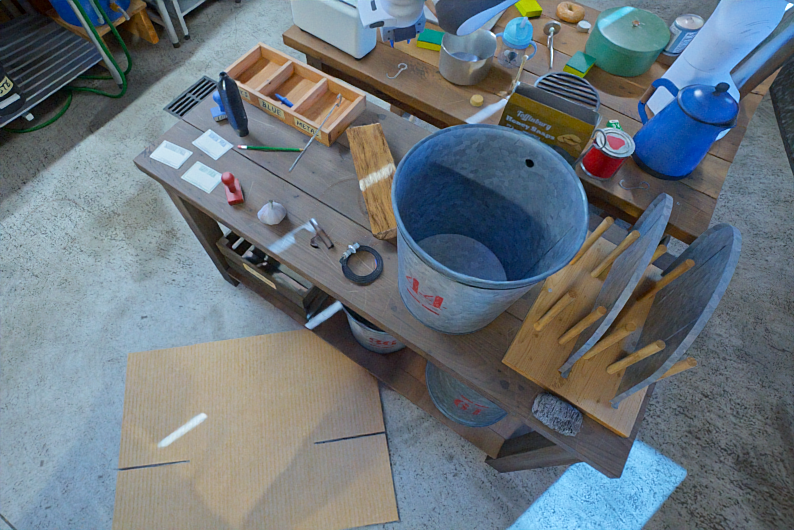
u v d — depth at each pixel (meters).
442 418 1.363
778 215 1.905
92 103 2.208
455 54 1.254
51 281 1.739
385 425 1.494
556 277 0.943
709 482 1.414
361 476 1.412
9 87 1.852
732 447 1.464
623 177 1.059
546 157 0.727
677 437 1.473
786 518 1.389
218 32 2.472
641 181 1.054
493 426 1.353
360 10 0.880
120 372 1.572
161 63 2.349
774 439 1.482
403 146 1.140
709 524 1.364
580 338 0.848
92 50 2.110
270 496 1.385
